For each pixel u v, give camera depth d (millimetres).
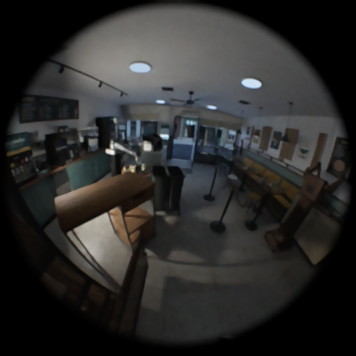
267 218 2098
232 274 1062
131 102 4002
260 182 2171
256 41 450
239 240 1610
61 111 1655
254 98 1897
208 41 645
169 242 1568
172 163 5161
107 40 557
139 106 4639
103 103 3202
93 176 2694
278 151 2585
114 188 1080
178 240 1619
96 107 2914
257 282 876
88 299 360
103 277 867
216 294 833
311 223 1062
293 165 2017
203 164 5511
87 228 1476
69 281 290
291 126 1993
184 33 572
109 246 1306
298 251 1123
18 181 773
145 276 838
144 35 591
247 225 1904
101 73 1273
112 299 559
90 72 1137
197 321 550
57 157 1618
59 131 1687
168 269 1154
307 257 909
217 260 1291
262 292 727
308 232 1068
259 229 1809
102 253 1169
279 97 1351
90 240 1294
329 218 735
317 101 766
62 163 1640
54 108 1432
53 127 1575
